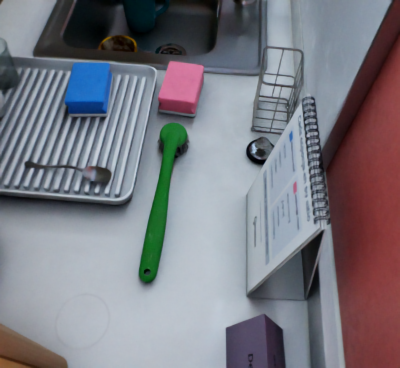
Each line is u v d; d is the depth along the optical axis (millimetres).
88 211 538
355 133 404
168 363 437
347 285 390
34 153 585
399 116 308
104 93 593
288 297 476
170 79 626
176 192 556
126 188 554
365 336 337
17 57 670
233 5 790
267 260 413
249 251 487
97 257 502
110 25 990
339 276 416
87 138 601
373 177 349
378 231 329
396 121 313
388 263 306
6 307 468
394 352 285
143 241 515
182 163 583
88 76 609
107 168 572
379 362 307
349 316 378
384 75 343
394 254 297
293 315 466
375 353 315
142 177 569
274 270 390
